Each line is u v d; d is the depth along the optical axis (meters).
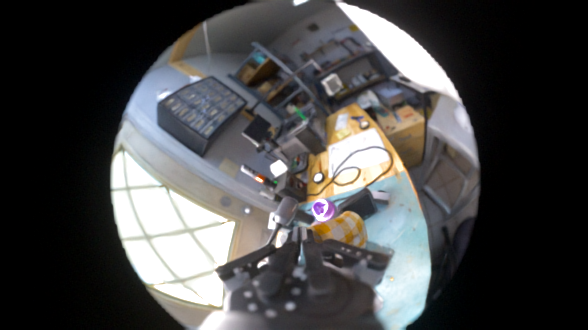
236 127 0.763
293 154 0.742
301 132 0.539
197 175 0.494
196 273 0.301
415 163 0.718
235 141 0.727
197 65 0.481
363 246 0.209
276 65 1.141
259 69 0.815
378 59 1.119
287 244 0.097
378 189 0.330
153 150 0.285
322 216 0.259
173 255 0.253
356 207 0.263
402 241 0.200
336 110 2.356
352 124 0.574
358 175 0.408
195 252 0.352
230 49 0.831
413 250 0.161
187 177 0.444
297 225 0.499
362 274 0.050
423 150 0.612
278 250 0.095
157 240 0.215
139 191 0.194
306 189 0.544
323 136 0.612
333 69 1.642
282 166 0.606
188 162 0.435
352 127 0.563
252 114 0.908
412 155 0.661
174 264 0.234
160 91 0.196
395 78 0.450
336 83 0.628
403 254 0.178
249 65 0.784
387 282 0.162
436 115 0.217
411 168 0.806
